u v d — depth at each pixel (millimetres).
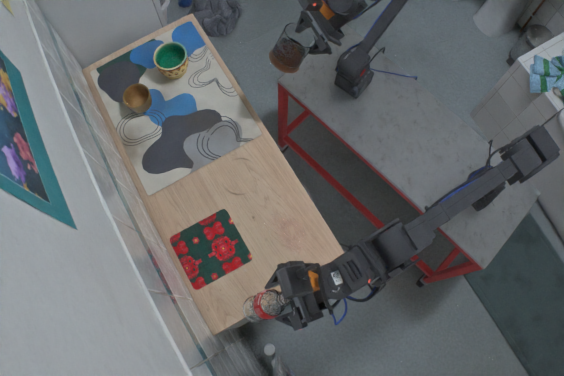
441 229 1354
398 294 1935
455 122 1448
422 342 1871
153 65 1304
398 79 1495
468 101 2222
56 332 345
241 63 2281
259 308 737
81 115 951
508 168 806
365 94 1477
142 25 1343
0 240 333
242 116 1252
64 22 1146
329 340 1878
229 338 1349
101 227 671
